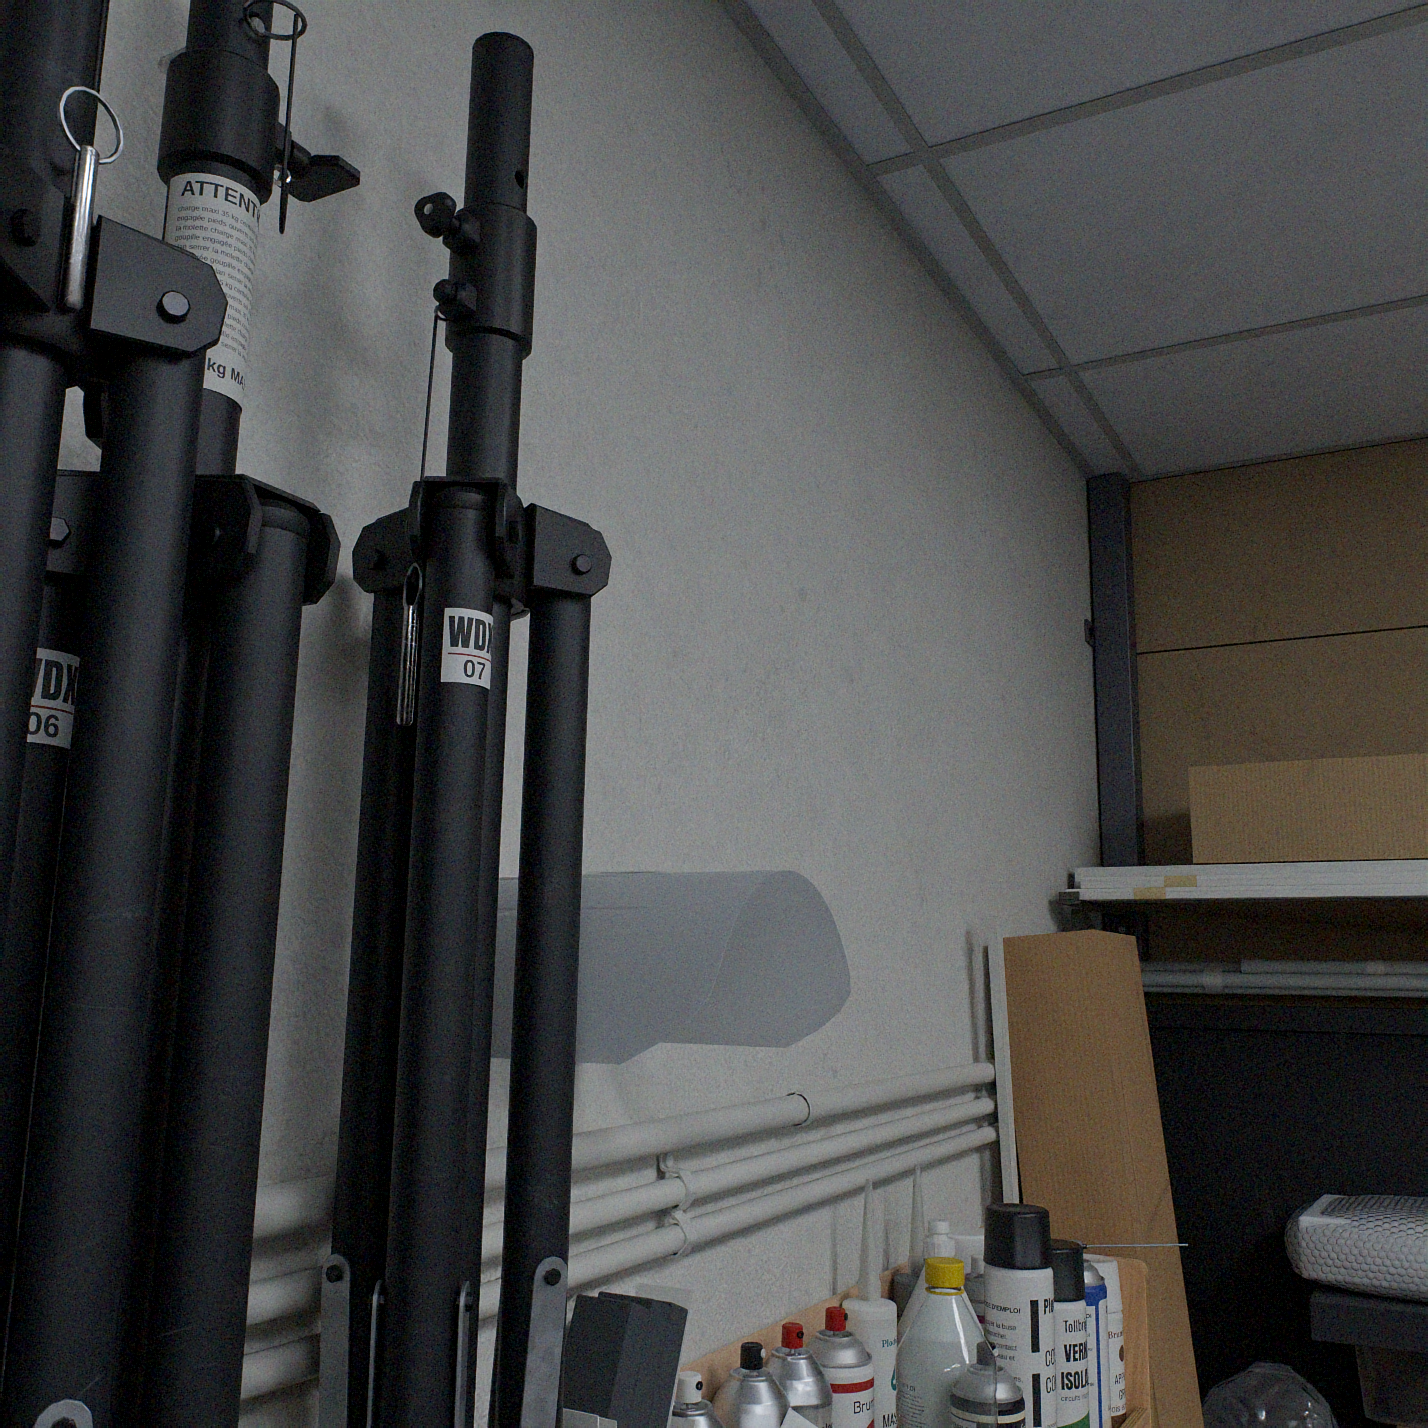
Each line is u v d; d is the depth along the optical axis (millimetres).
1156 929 2299
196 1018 493
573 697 724
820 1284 1248
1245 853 1998
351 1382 656
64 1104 451
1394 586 2213
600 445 1027
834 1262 1278
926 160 1501
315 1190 689
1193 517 2388
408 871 708
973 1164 1638
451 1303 603
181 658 543
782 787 1257
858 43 1316
